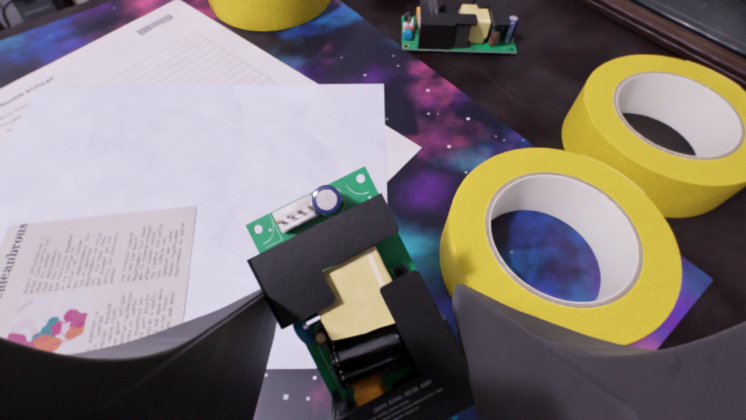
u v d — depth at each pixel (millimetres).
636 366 53
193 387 78
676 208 254
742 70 323
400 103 315
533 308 189
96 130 295
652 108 307
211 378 87
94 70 331
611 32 371
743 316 229
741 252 251
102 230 250
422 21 329
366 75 332
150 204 261
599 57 351
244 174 275
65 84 322
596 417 60
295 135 294
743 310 231
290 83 325
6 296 227
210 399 87
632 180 250
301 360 211
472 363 123
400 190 271
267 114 305
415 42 353
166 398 69
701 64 342
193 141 290
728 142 262
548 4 394
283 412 199
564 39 364
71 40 352
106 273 235
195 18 370
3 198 262
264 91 315
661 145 298
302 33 361
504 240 251
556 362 72
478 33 345
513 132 300
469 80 334
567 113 314
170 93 314
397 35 365
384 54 346
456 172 279
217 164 279
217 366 90
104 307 224
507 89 328
